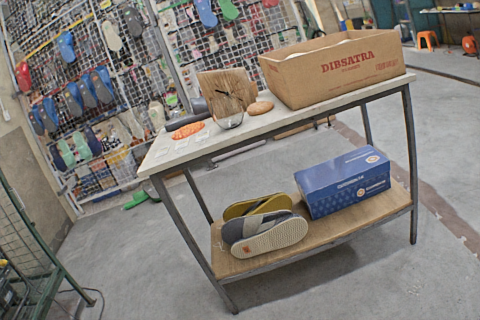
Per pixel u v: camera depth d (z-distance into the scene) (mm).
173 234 1854
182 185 2516
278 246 1051
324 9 8778
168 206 883
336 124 2587
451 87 2433
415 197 991
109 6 2018
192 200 2205
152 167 807
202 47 2277
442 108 2112
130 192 2780
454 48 3807
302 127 2709
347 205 1130
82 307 1363
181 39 2214
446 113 2008
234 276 1023
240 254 1056
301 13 12125
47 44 2047
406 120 880
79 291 1327
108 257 1811
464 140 1586
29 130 2218
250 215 1177
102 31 2156
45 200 2197
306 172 1222
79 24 2041
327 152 2171
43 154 2379
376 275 1044
